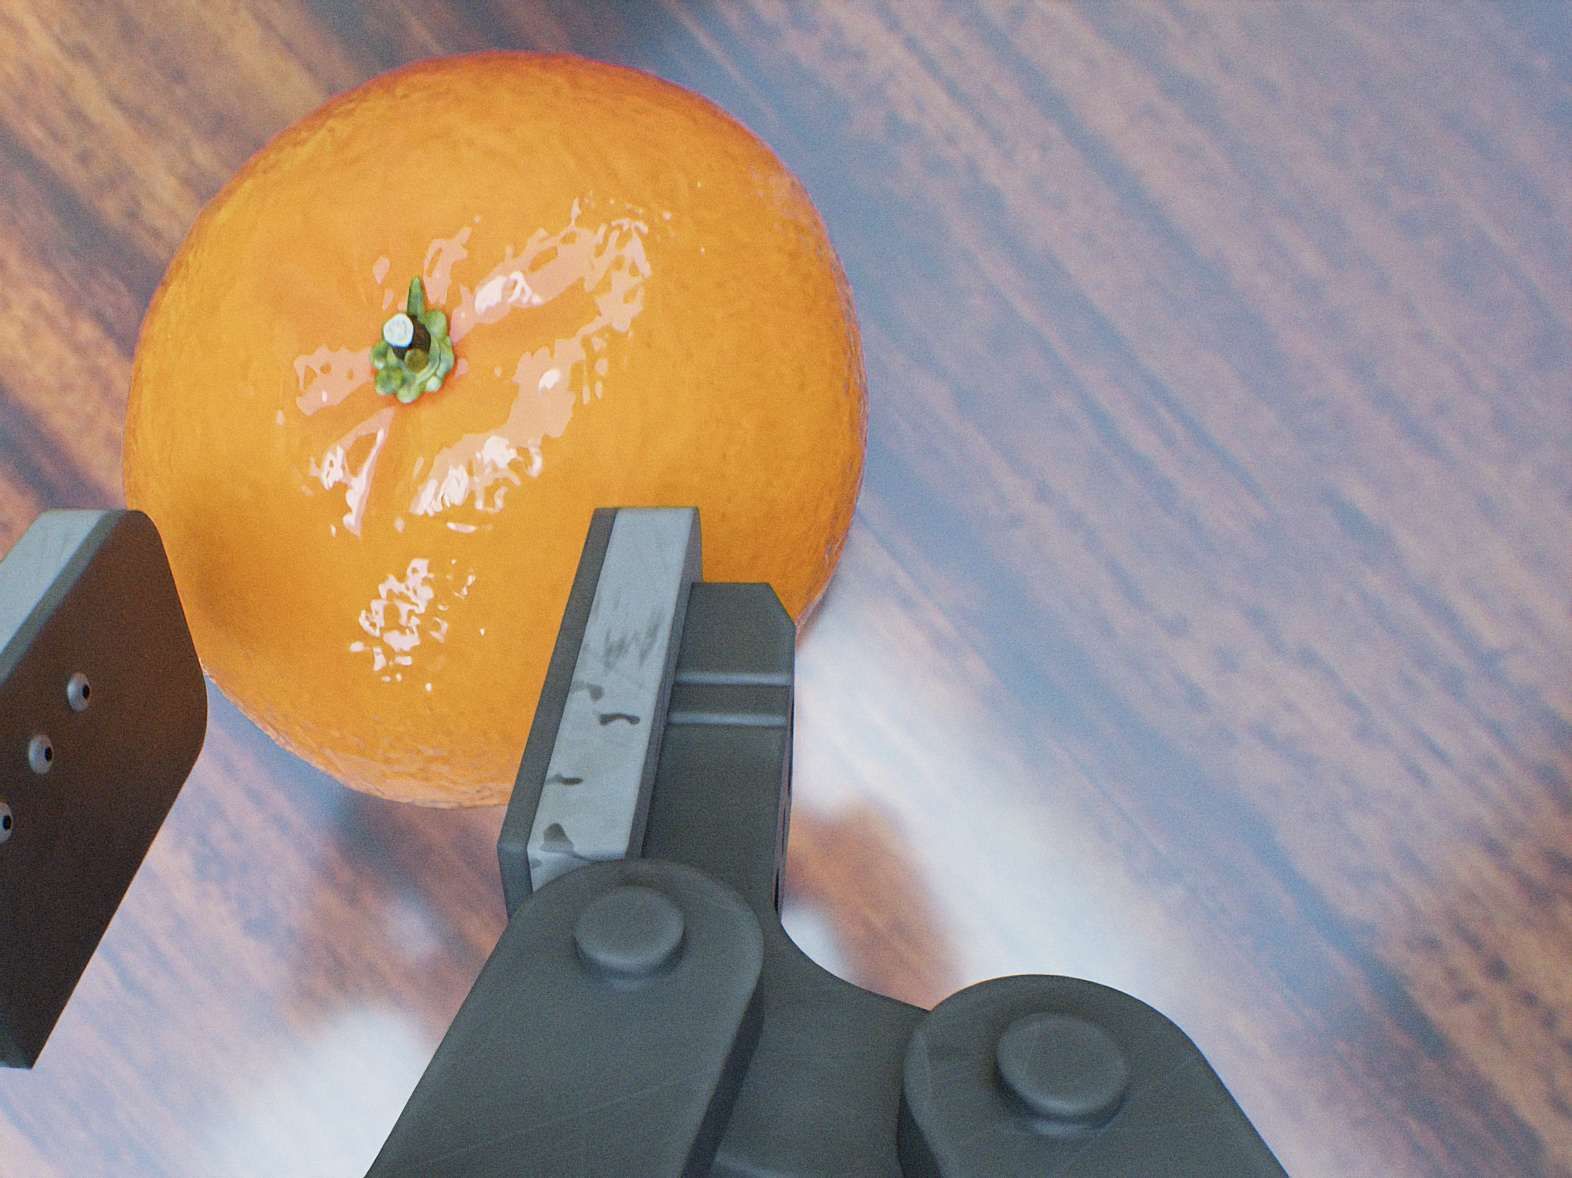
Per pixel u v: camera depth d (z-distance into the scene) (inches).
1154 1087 2.35
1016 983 2.54
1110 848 6.05
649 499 4.55
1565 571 5.64
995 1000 2.51
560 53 5.01
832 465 4.88
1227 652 5.90
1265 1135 6.03
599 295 4.41
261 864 6.77
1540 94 5.52
